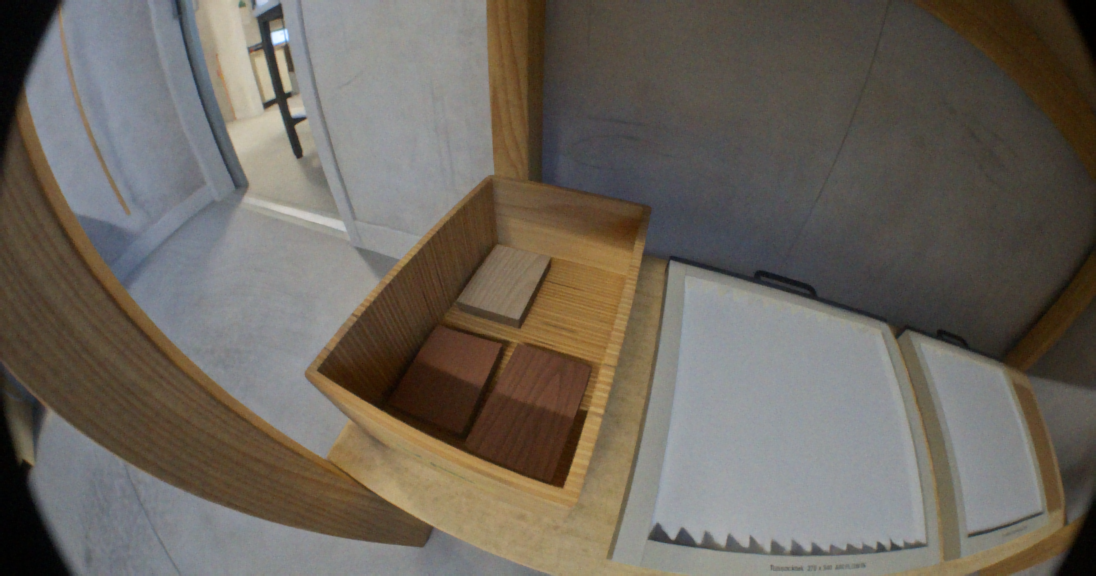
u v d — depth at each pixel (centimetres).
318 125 55.4
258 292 66.4
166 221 81.8
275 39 249.9
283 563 27.1
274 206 97.8
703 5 27.8
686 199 46.0
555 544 20.4
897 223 34.0
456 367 28.7
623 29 32.9
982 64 13.9
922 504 16.2
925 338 31.5
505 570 33.8
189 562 19.3
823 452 23.0
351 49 43.0
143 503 21.2
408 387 26.7
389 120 51.9
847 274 43.0
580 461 15.9
